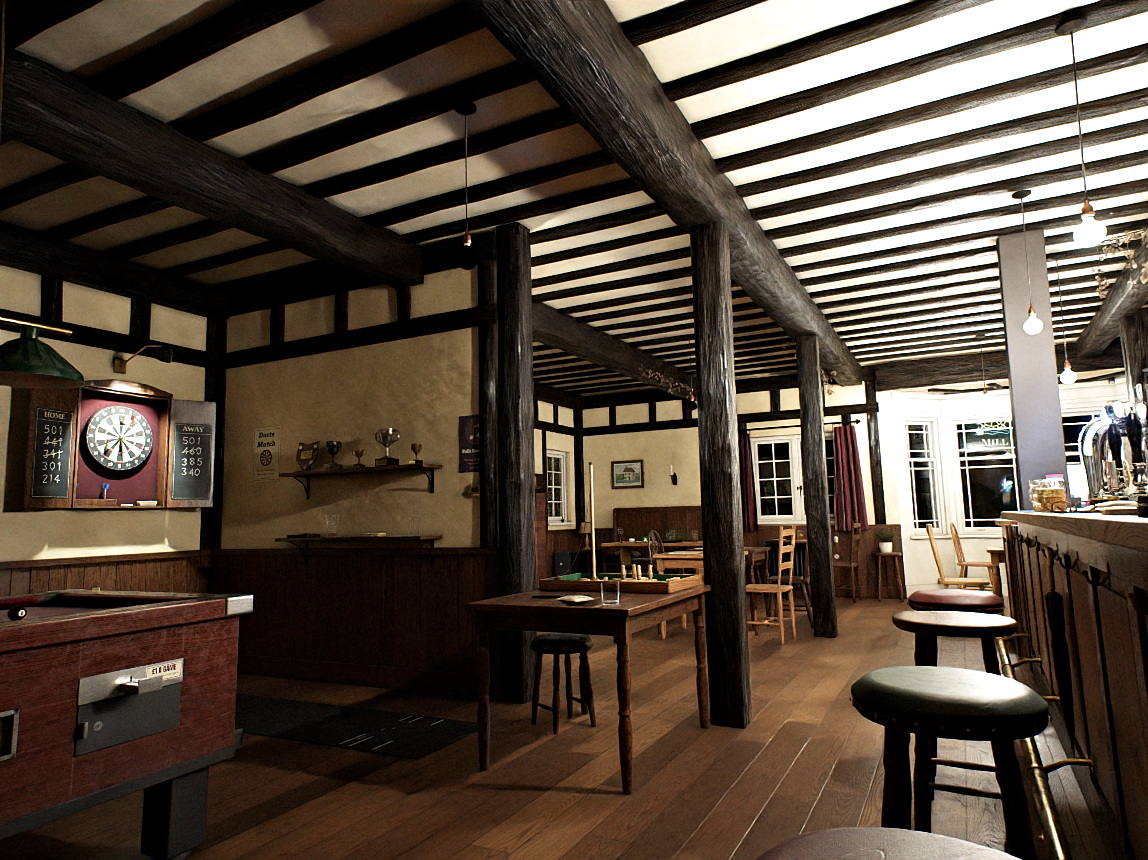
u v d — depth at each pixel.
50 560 4.816
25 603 2.933
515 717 4.092
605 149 3.295
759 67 3.134
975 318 7.483
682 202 3.866
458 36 2.872
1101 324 7.100
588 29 2.587
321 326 5.496
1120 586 1.825
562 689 4.725
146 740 2.365
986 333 7.983
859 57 3.147
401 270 4.872
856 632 6.717
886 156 3.954
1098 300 6.824
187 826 2.508
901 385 9.325
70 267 4.954
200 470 5.586
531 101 3.398
